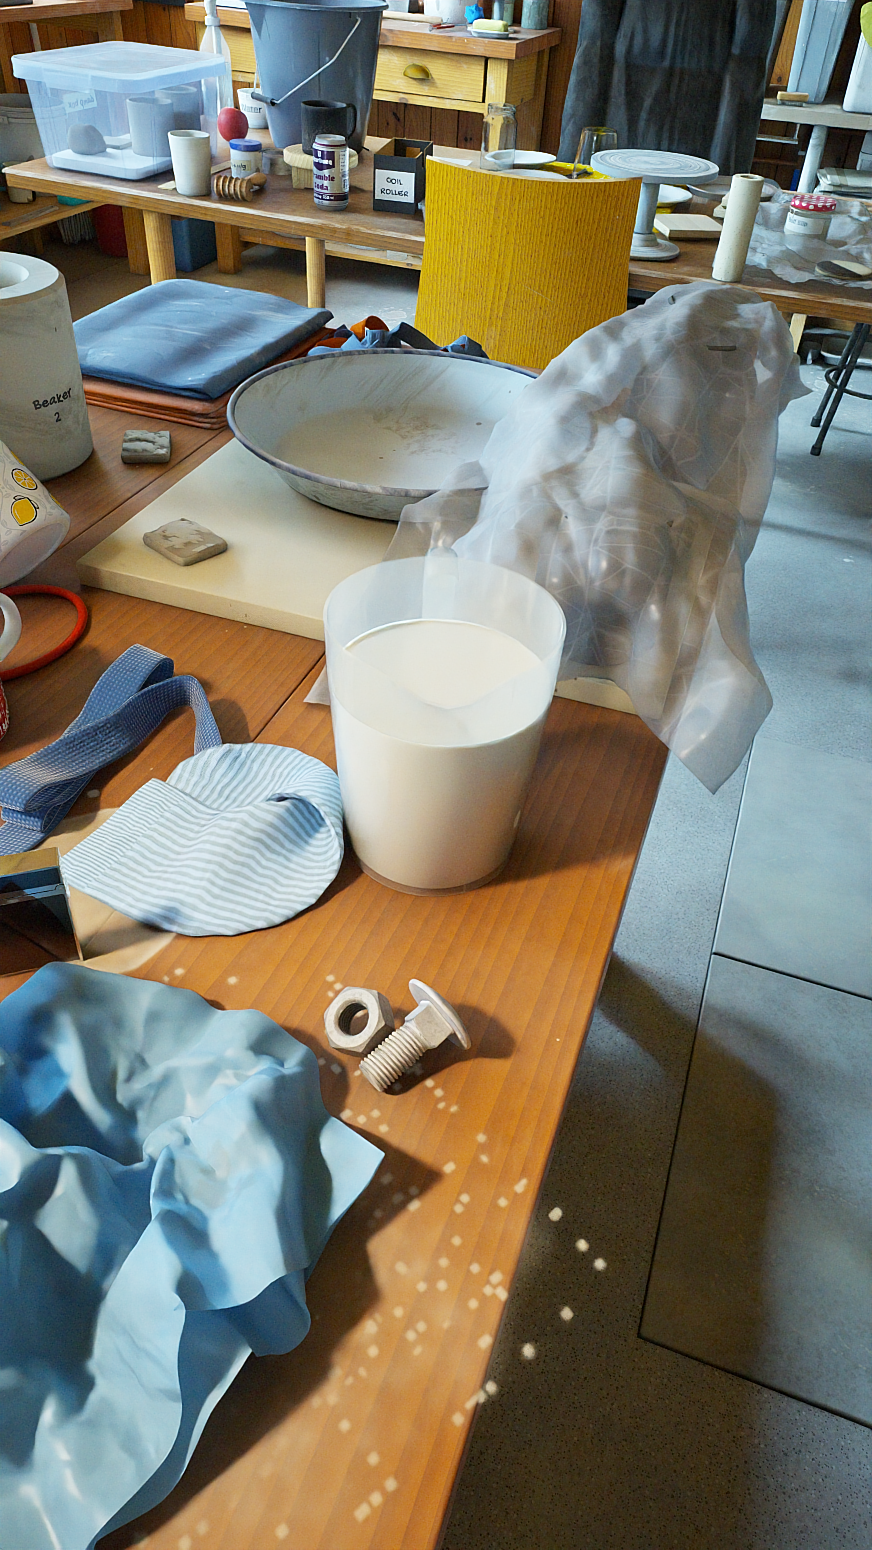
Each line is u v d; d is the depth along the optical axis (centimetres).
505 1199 41.5
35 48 403.3
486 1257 39.7
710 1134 138.3
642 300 275.7
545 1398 113.5
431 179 175.1
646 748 64.3
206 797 57.6
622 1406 113.4
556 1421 111.9
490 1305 38.4
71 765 57.6
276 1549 32.6
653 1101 142.1
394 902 53.3
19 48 402.9
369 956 50.5
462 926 52.3
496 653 52.5
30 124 361.4
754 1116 140.8
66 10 336.3
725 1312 121.1
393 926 52.1
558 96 399.3
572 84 293.7
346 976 49.5
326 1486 33.9
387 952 50.8
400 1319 37.9
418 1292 38.6
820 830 185.8
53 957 48.5
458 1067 46.0
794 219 200.4
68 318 84.1
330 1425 35.2
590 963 51.0
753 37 284.2
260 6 217.9
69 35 425.7
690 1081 144.3
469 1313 38.2
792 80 338.6
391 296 414.3
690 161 185.6
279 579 73.8
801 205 198.4
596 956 51.3
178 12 426.0
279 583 73.4
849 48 363.5
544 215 173.2
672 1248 126.3
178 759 60.9
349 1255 39.5
